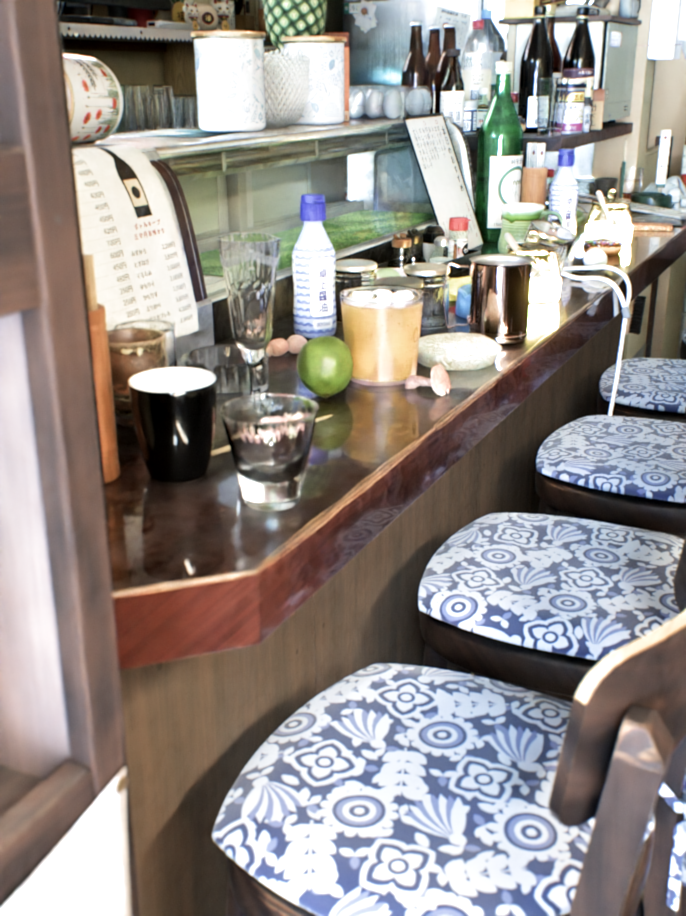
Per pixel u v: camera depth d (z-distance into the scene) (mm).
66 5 3065
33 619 617
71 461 567
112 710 637
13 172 500
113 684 634
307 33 2145
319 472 1050
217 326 1542
